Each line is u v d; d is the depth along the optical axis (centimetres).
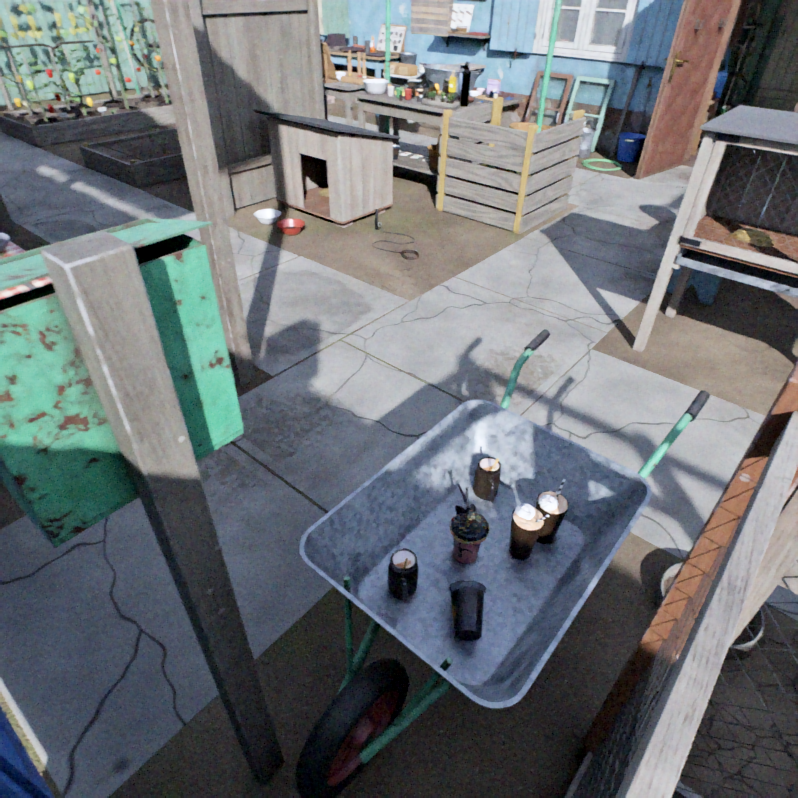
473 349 300.6
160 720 150.6
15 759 129.2
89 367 62.6
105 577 185.3
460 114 443.1
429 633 139.0
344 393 267.5
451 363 289.5
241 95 424.5
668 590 98.2
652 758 38.7
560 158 430.5
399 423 250.6
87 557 191.4
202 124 201.5
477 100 480.0
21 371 58.5
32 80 605.9
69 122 624.0
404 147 637.7
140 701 154.4
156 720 150.6
